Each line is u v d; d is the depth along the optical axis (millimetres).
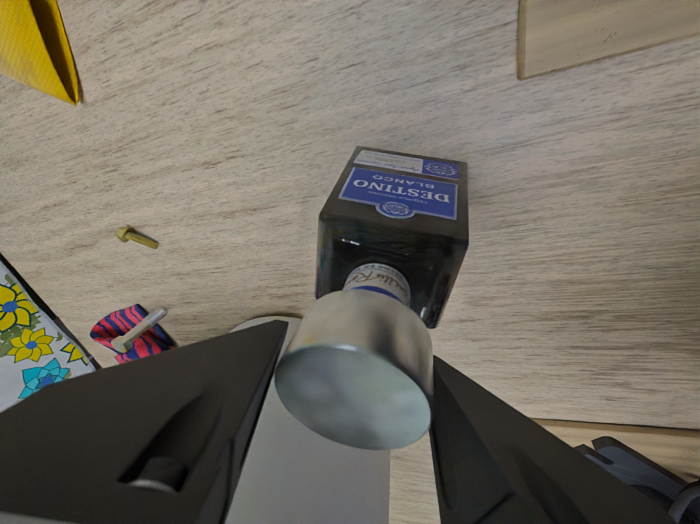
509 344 266
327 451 201
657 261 201
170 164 256
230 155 238
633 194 185
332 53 185
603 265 211
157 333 381
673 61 151
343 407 71
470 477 60
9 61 223
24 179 308
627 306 222
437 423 80
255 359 67
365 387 65
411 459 403
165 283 339
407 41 173
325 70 191
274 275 292
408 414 66
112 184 283
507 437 62
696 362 232
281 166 232
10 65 225
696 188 176
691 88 155
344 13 174
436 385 85
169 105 229
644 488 287
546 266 222
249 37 192
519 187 199
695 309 212
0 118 275
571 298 230
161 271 330
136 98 232
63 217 323
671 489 282
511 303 245
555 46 152
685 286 205
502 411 72
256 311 326
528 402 297
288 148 223
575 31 147
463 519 59
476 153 194
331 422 75
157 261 323
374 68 184
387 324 67
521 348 265
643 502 53
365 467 217
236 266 298
